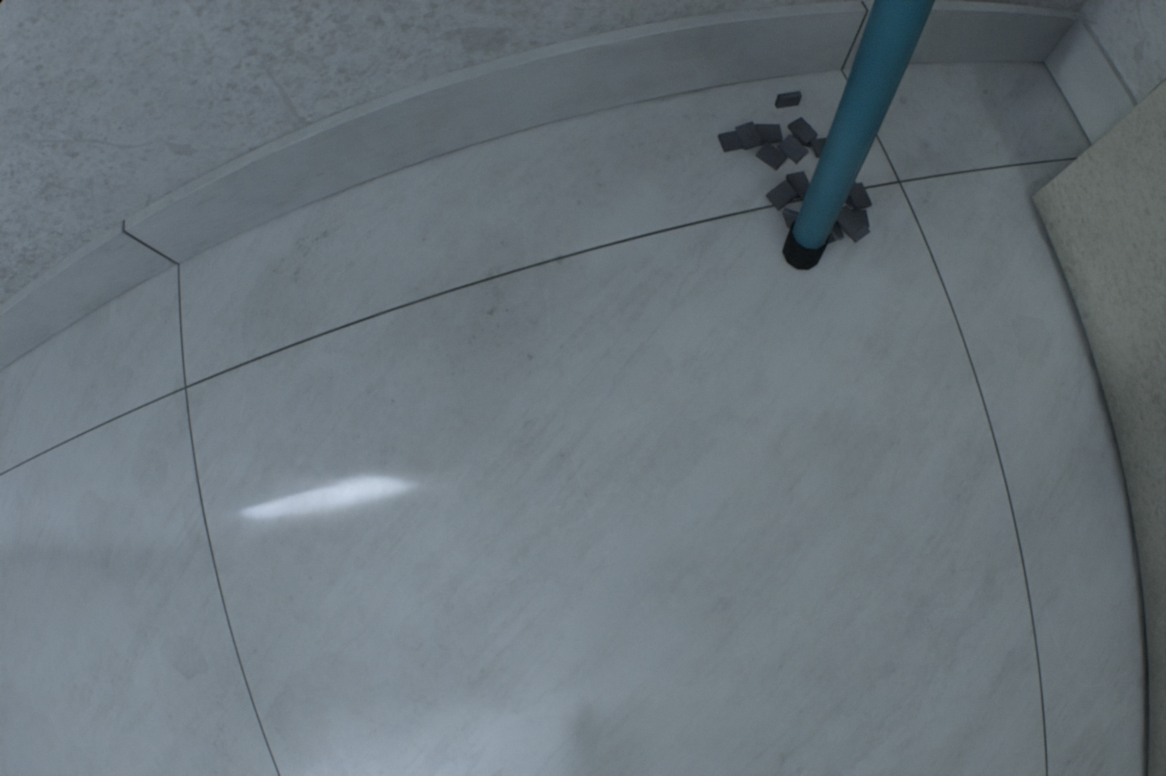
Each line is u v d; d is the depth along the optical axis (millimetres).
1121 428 400
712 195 460
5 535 447
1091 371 431
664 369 444
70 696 422
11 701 421
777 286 449
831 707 406
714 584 423
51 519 447
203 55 283
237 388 454
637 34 390
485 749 411
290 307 461
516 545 431
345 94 376
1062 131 463
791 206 457
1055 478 421
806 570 421
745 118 469
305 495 441
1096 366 419
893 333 441
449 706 417
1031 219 451
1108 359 400
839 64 464
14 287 383
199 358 460
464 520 434
